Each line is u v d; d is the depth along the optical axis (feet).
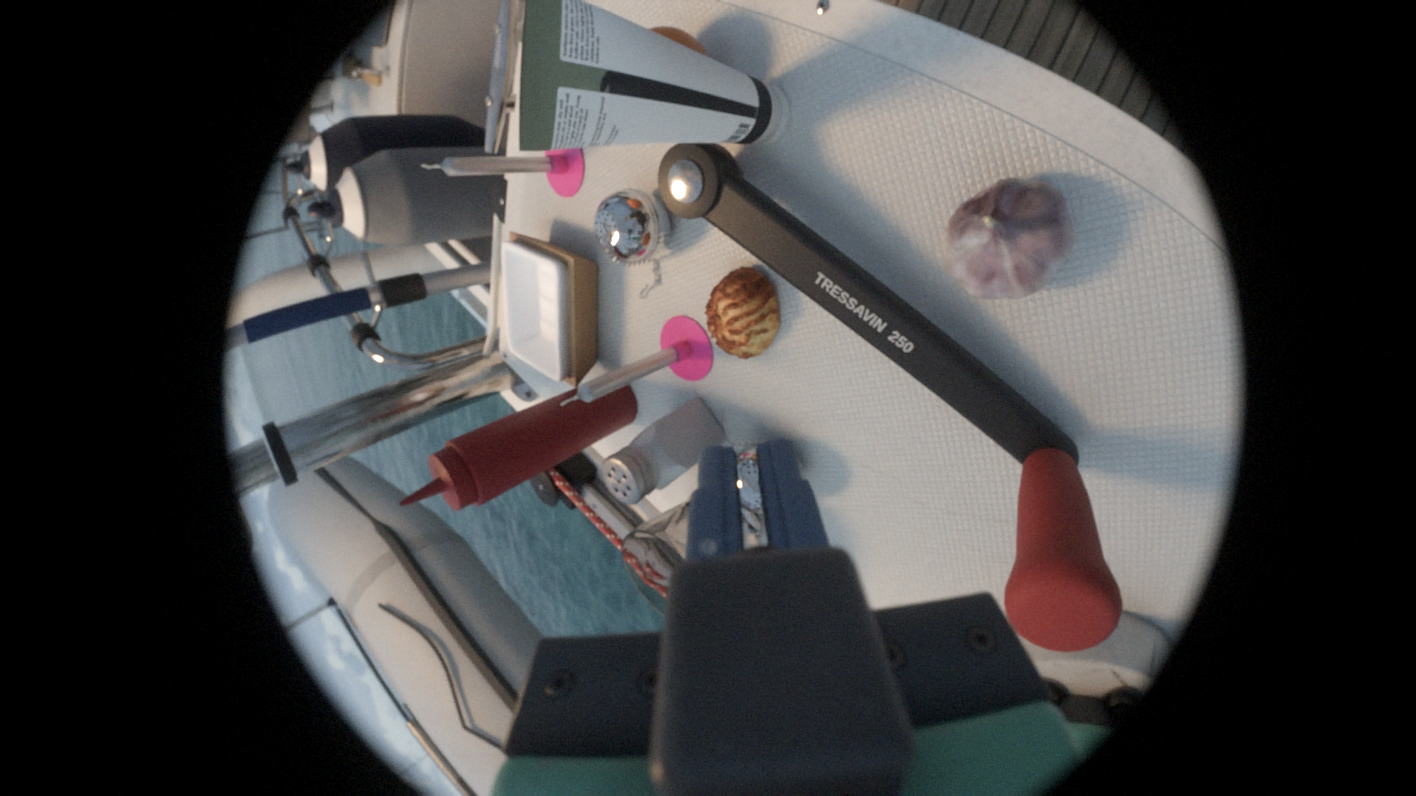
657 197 1.091
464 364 1.799
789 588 0.178
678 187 0.832
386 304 1.592
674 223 1.088
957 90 0.668
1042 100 0.609
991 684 0.183
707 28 0.865
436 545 4.057
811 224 0.893
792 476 0.380
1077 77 2.361
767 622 0.165
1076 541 0.493
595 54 0.498
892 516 1.016
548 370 1.360
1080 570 0.445
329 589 3.828
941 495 0.929
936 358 0.747
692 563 0.196
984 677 0.186
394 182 2.296
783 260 0.807
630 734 0.181
